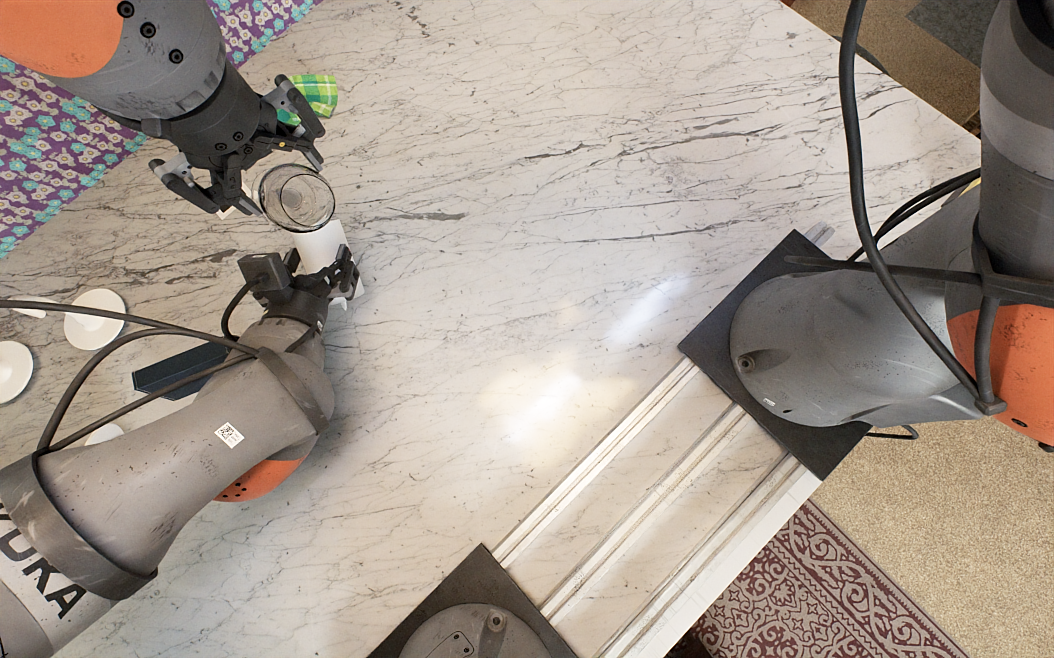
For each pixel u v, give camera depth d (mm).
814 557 1375
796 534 1391
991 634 1308
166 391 402
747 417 638
